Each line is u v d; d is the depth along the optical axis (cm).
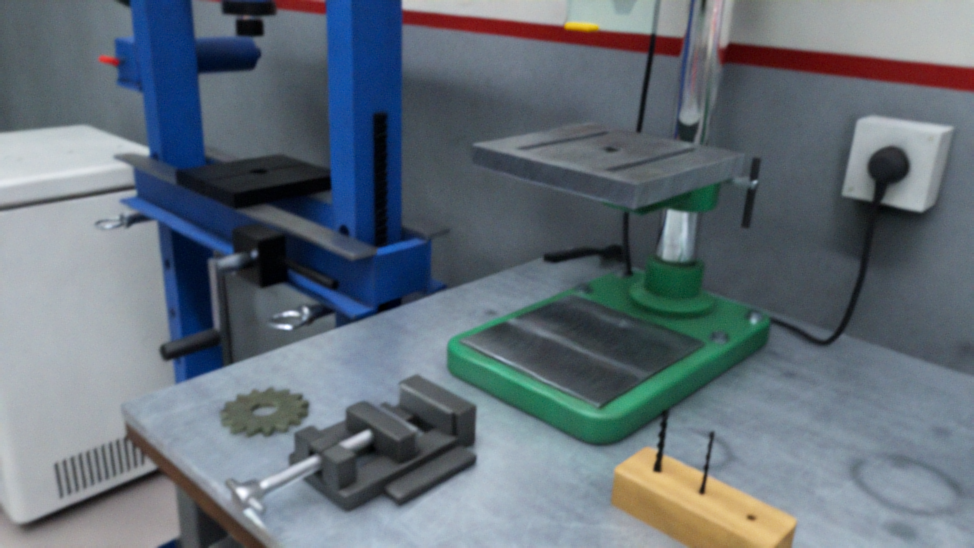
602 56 112.8
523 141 79.9
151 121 139.3
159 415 74.5
